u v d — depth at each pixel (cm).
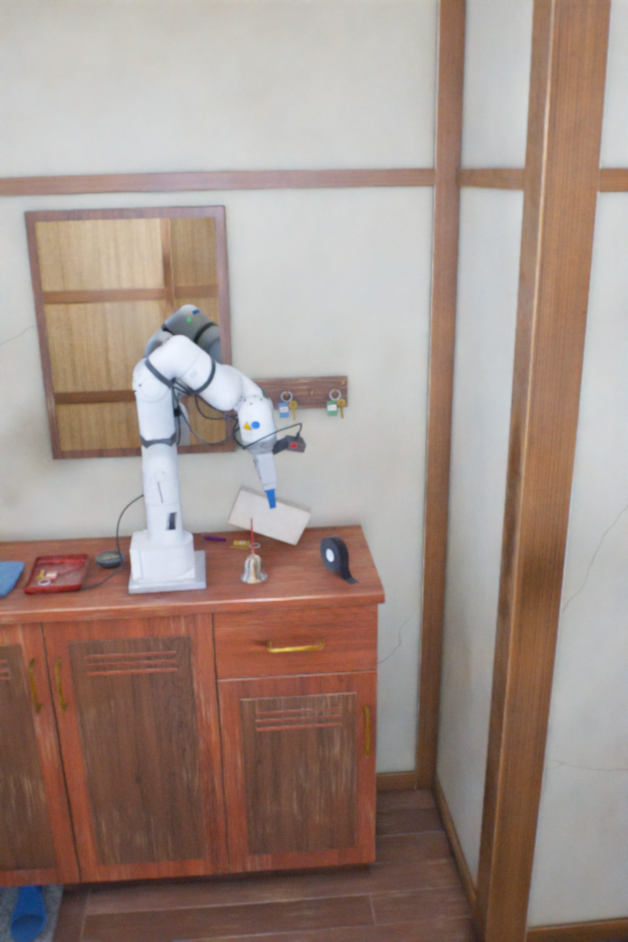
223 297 202.6
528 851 191.4
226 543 216.9
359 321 209.1
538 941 201.9
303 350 210.4
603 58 136.2
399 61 189.9
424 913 213.2
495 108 169.3
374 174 196.6
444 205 200.2
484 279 183.3
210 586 194.7
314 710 200.8
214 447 214.9
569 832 192.2
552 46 134.9
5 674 190.8
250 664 195.6
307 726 202.2
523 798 186.0
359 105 192.4
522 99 153.1
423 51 189.6
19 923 230.3
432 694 246.1
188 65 186.5
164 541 193.6
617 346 154.2
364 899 217.9
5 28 180.8
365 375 213.8
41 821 205.3
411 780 256.3
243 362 210.1
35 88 185.4
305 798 209.5
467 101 189.2
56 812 205.2
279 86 189.6
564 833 192.1
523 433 158.4
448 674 234.2
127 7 181.5
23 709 194.2
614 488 163.8
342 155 195.7
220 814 209.4
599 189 143.3
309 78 189.5
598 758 185.6
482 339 187.1
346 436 218.8
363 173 196.3
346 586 193.7
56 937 207.4
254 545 215.5
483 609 195.9
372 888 221.3
